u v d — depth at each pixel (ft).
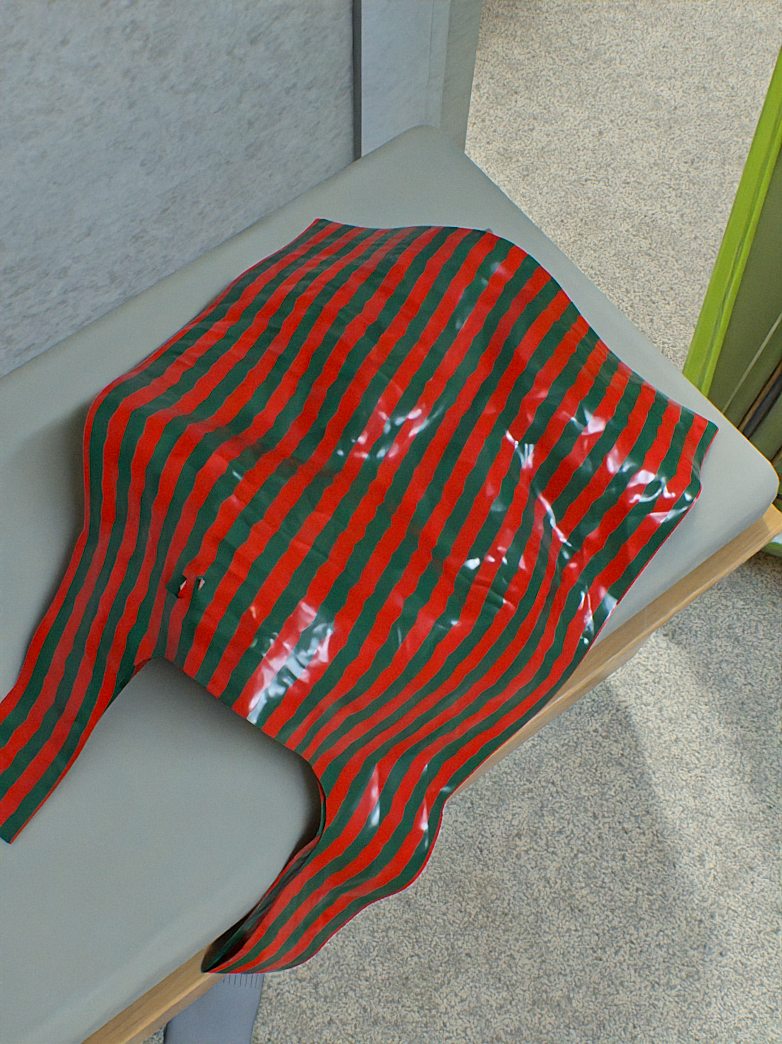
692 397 2.253
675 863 3.417
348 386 2.011
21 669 2.039
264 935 1.977
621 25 4.557
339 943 3.327
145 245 2.716
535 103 4.415
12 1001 1.845
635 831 3.449
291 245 2.305
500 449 2.014
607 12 4.580
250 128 2.628
